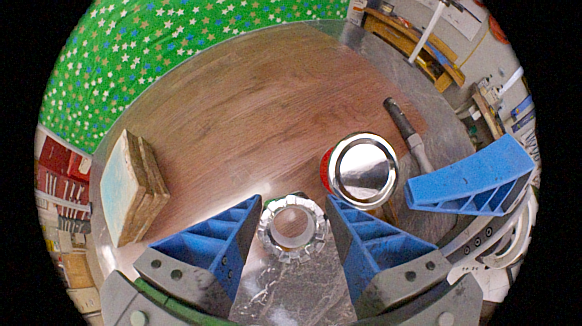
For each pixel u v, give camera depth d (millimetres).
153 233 211
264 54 369
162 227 217
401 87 340
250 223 76
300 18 471
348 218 78
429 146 273
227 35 414
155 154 269
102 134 297
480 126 455
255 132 278
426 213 222
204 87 329
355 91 315
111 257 164
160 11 153
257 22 419
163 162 262
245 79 330
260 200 103
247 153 265
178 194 240
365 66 357
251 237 76
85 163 324
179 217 226
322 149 266
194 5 217
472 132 538
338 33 447
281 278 199
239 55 374
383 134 277
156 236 209
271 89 314
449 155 266
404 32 481
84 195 412
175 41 302
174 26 245
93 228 179
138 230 184
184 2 182
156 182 216
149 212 196
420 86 356
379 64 374
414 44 510
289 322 166
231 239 52
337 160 122
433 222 213
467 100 497
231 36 428
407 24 481
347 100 304
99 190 234
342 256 60
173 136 282
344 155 123
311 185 246
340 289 188
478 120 459
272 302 183
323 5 419
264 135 276
